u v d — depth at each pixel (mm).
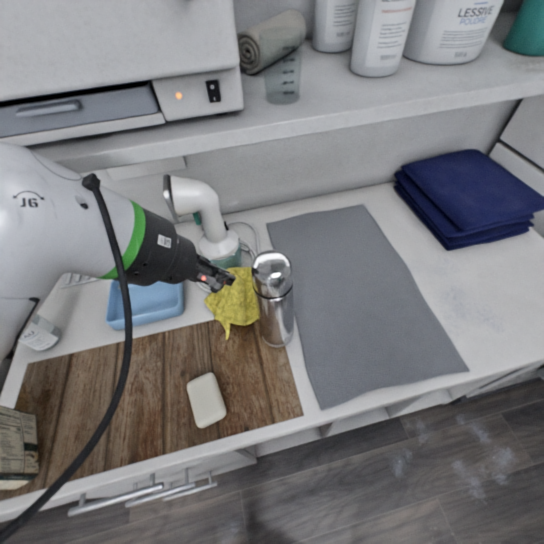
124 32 252
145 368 574
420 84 401
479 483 1138
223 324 620
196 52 276
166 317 632
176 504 1141
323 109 368
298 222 804
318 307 637
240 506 1128
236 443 488
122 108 320
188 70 286
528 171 774
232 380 552
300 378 549
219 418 496
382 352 569
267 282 402
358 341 585
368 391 524
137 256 324
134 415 522
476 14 389
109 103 313
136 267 331
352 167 832
